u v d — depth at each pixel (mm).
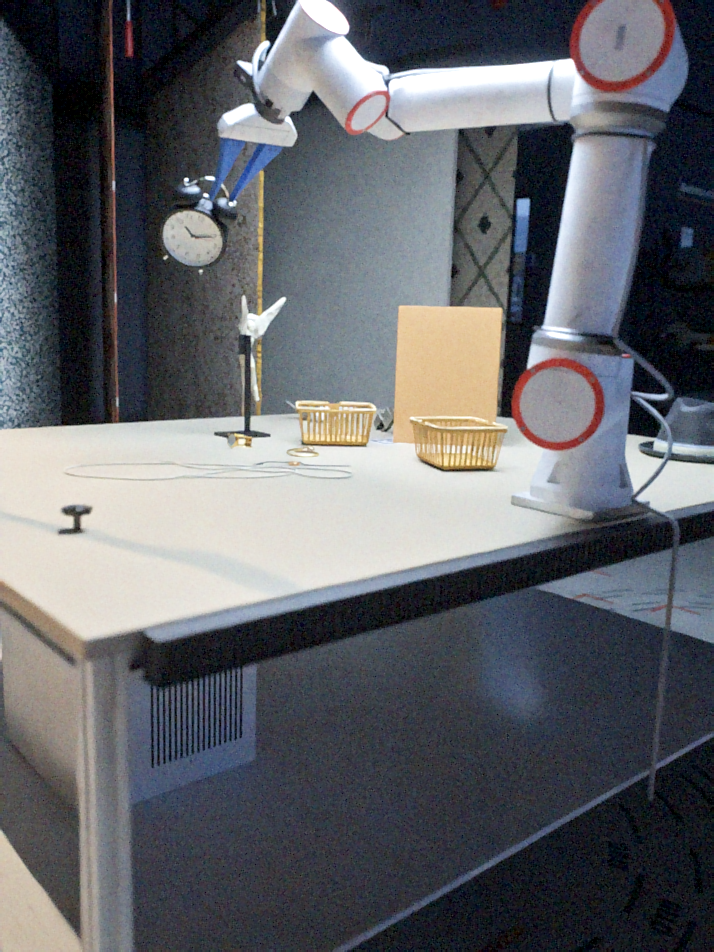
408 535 1068
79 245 3494
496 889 1484
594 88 994
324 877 1143
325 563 932
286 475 1447
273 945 1016
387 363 3209
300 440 1882
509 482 1457
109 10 2180
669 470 1643
